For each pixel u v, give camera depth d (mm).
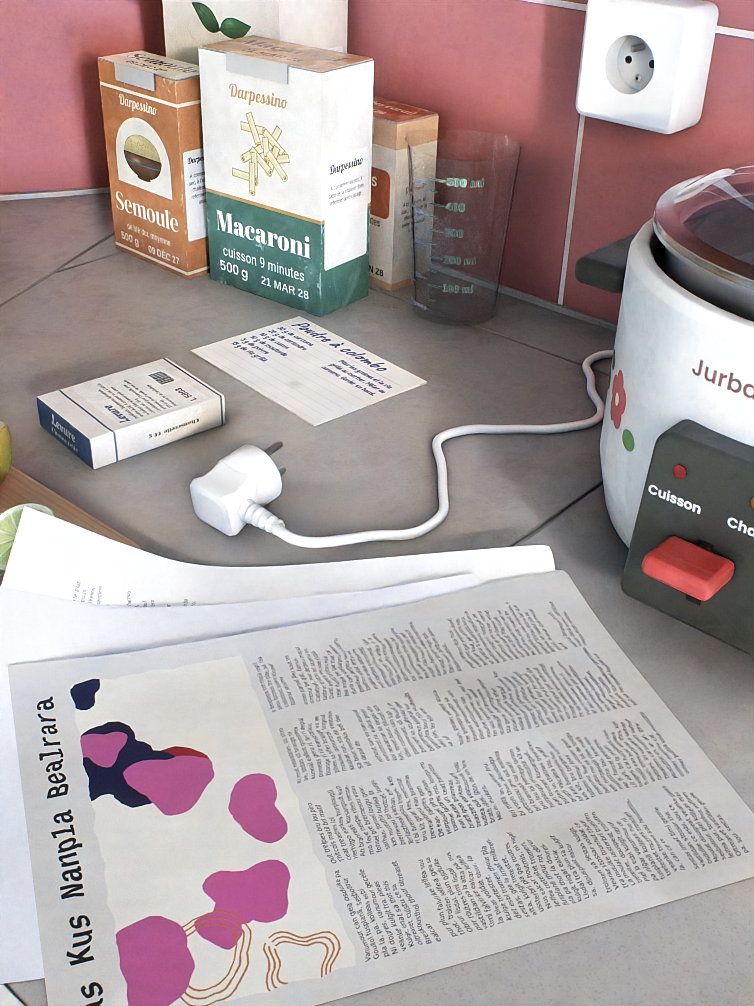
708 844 482
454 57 930
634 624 607
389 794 500
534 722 540
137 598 604
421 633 593
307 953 433
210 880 459
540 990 423
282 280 943
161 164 959
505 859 471
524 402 817
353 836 479
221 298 961
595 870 468
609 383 637
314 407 800
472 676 566
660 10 759
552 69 875
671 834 486
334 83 846
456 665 572
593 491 722
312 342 890
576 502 711
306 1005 415
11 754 512
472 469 736
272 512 688
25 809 486
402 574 634
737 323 515
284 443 759
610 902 456
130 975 423
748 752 529
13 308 933
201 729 529
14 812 485
